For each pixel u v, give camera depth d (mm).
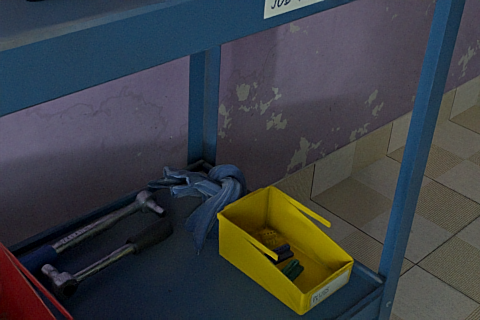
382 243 1506
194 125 1132
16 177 1016
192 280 942
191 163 1167
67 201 1107
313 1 551
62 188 1088
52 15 453
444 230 1557
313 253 987
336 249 950
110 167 1142
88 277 917
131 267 958
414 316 1325
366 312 911
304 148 1534
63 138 1047
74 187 1105
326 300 924
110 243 998
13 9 459
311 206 1607
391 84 1688
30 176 1034
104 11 464
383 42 1579
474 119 2009
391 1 1529
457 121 1993
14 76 390
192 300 910
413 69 1734
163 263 968
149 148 1187
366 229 1545
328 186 1667
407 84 1746
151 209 1043
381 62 1610
